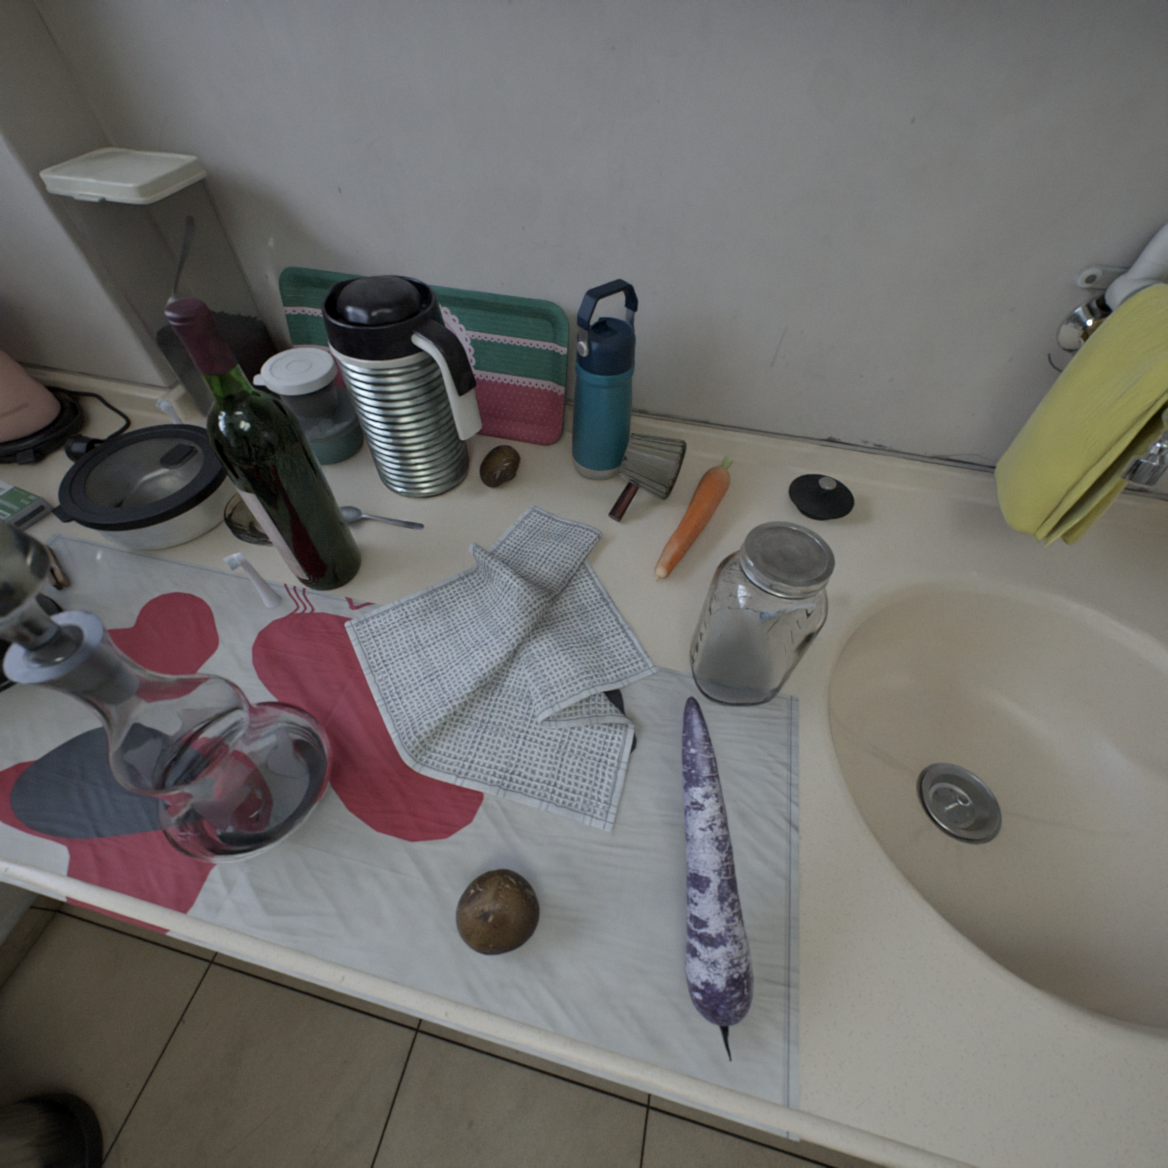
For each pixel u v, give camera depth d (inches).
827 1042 14.73
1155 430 17.76
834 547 25.72
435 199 23.69
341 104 21.78
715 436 28.66
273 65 21.31
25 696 20.44
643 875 17.10
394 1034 41.25
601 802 18.34
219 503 25.35
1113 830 23.69
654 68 18.74
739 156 20.04
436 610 23.02
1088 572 25.03
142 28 21.40
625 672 21.36
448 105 20.95
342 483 27.86
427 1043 40.97
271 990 42.75
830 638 22.61
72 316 27.82
